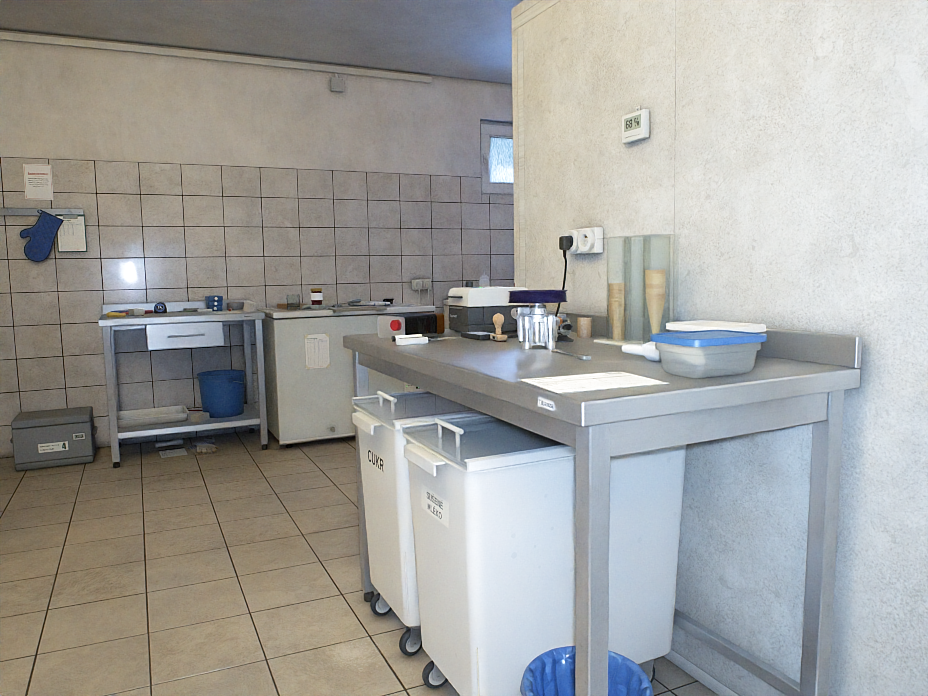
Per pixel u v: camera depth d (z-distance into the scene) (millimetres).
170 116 4346
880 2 1235
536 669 1395
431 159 5152
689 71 1674
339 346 4281
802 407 1264
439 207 5208
